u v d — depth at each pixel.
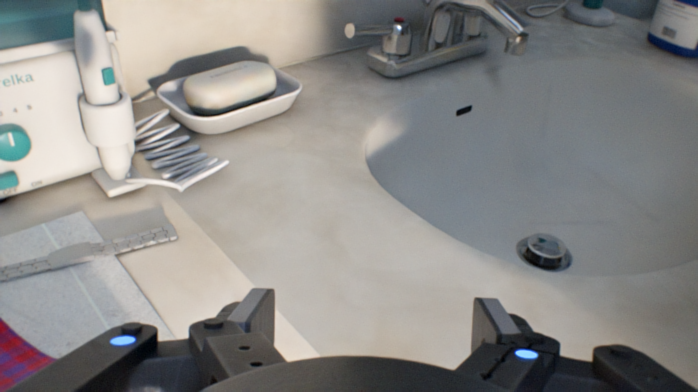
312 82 0.646
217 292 0.383
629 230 0.716
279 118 0.576
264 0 0.621
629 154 0.774
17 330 0.347
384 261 0.417
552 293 0.400
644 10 1.198
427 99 0.654
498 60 0.727
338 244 0.429
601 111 0.782
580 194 0.769
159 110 0.575
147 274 0.393
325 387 0.058
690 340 0.373
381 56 0.660
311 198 0.473
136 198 0.459
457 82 0.679
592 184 0.779
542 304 0.391
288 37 0.662
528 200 0.755
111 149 0.441
